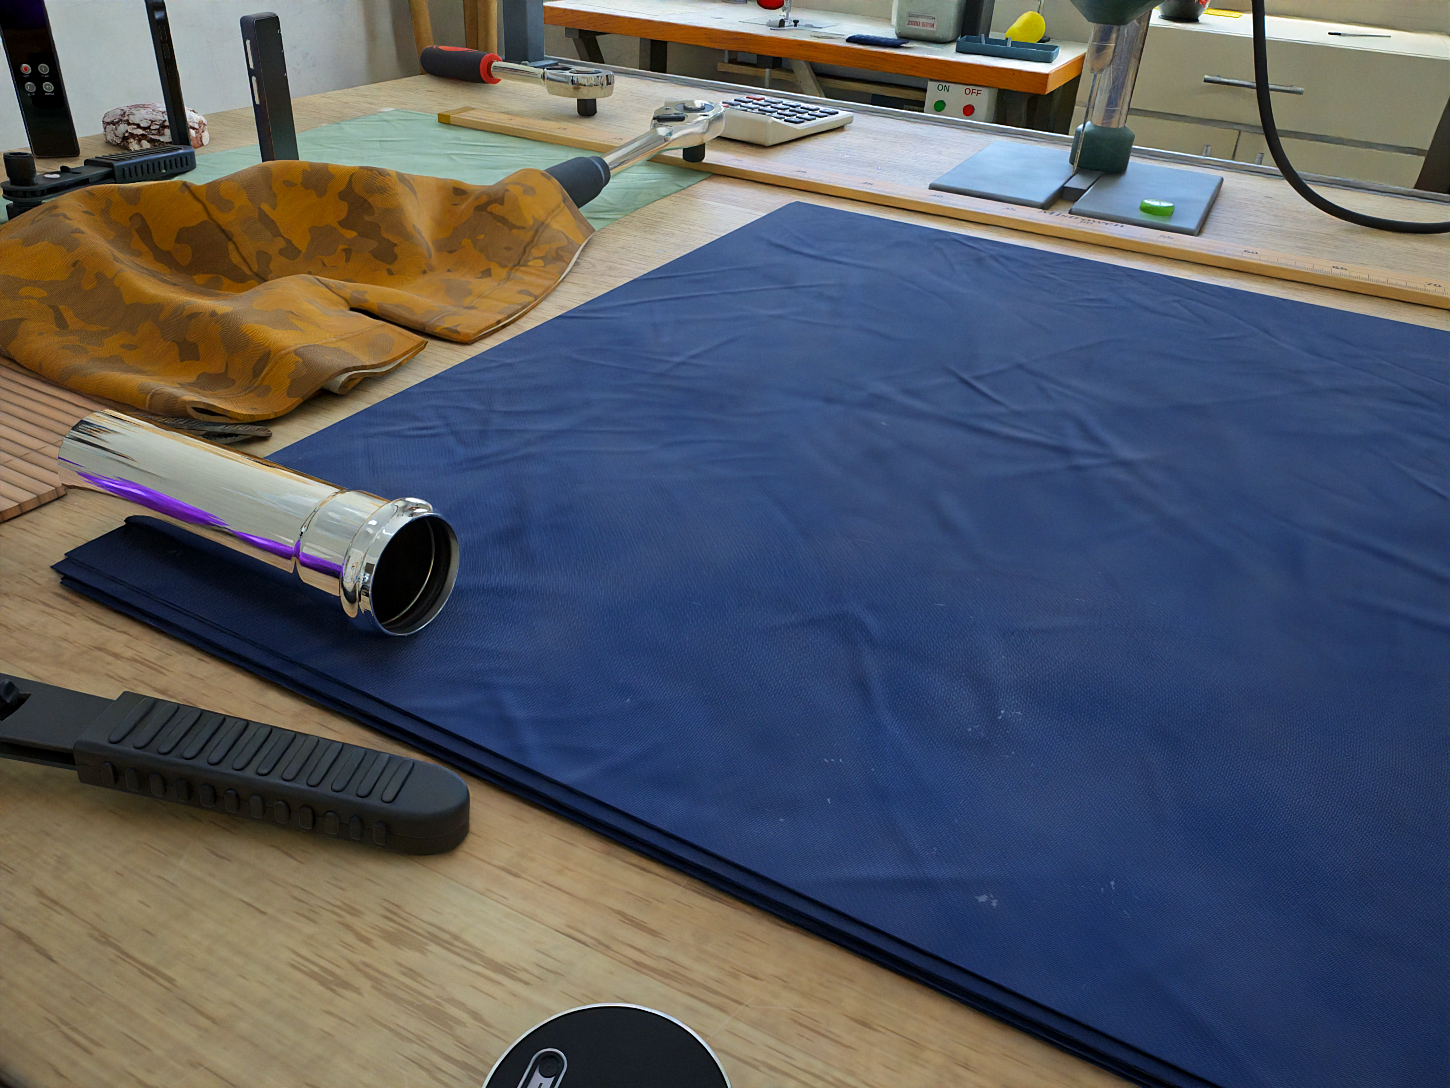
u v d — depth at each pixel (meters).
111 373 0.417
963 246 0.647
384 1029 0.209
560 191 0.620
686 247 0.637
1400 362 0.527
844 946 0.231
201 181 0.688
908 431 0.429
